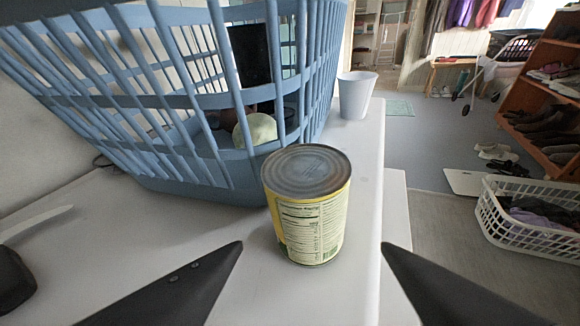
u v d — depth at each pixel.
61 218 0.283
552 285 0.876
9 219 0.291
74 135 0.412
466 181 1.405
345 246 0.208
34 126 0.361
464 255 1.016
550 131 1.487
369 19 4.547
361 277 0.182
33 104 0.356
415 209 1.279
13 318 0.181
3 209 0.343
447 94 2.740
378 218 0.236
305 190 0.139
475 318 0.061
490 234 1.079
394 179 0.308
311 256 0.179
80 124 0.218
